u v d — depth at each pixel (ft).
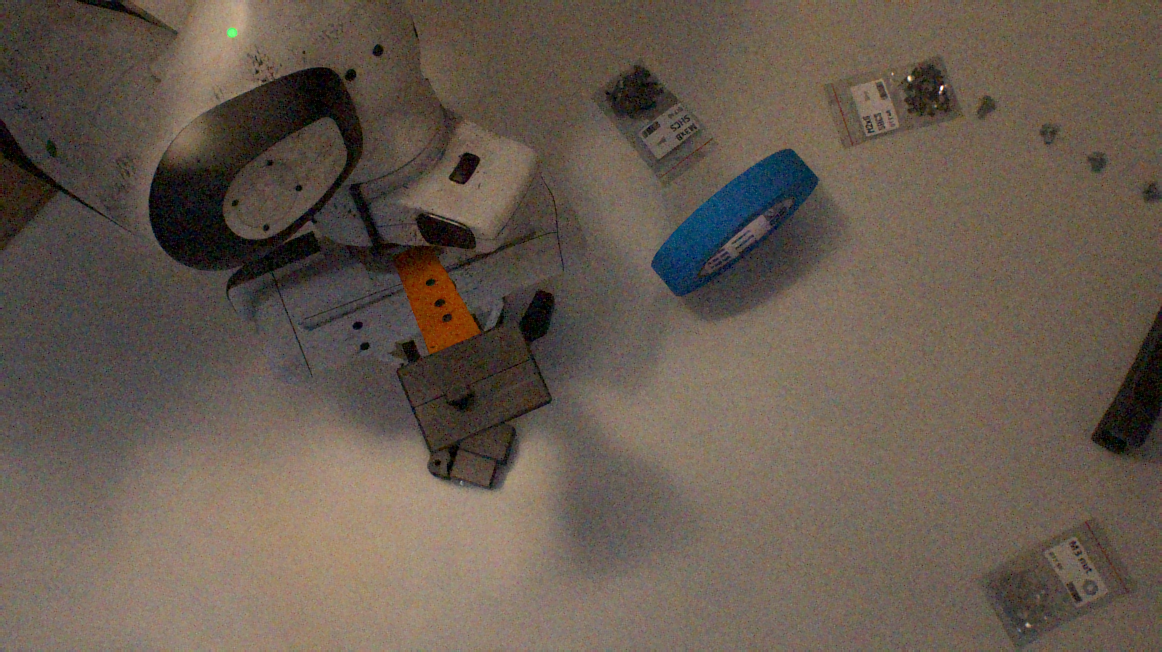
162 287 3.189
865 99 3.183
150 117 1.989
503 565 2.956
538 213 2.542
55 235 3.245
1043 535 2.891
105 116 2.040
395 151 2.263
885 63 3.212
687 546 2.939
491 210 2.285
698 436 3.002
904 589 2.882
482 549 2.969
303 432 3.069
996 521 2.906
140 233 2.059
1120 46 3.182
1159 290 3.017
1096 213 3.076
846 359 3.026
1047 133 3.112
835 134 3.173
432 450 2.197
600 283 3.115
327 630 2.945
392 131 2.246
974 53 3.203
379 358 2.701
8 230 3.206
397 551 2.981
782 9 3.270
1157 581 2.849
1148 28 3.189
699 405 3.021
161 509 3.044
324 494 3.027
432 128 2.312
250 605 2.972
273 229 2.072
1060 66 3.179
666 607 2.907
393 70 2.175
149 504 3.049
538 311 3.044
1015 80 3.177
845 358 3.026
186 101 1.981
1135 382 2.849
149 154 1.969
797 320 3.058
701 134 3.197
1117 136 3.122
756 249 3.110
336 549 2.991
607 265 3.125
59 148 2.123
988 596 2.866
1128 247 3.049
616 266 3.123
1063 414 2.958
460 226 2.278
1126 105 3.141
